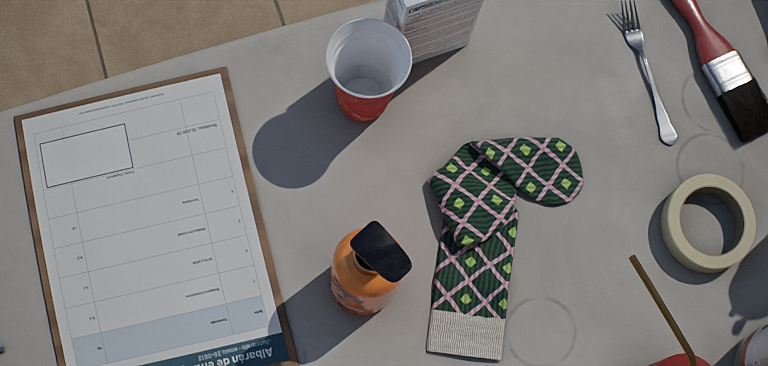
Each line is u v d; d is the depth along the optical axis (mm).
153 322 1006
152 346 999
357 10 1119
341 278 934
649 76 1115
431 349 1017
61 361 988
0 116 1058
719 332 1046
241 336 1008
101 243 1024
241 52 1096
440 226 1058
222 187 1049
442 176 1053
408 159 1075
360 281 927
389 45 1020
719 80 1110
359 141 1077
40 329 998
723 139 1108
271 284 1026
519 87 1107
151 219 1035
